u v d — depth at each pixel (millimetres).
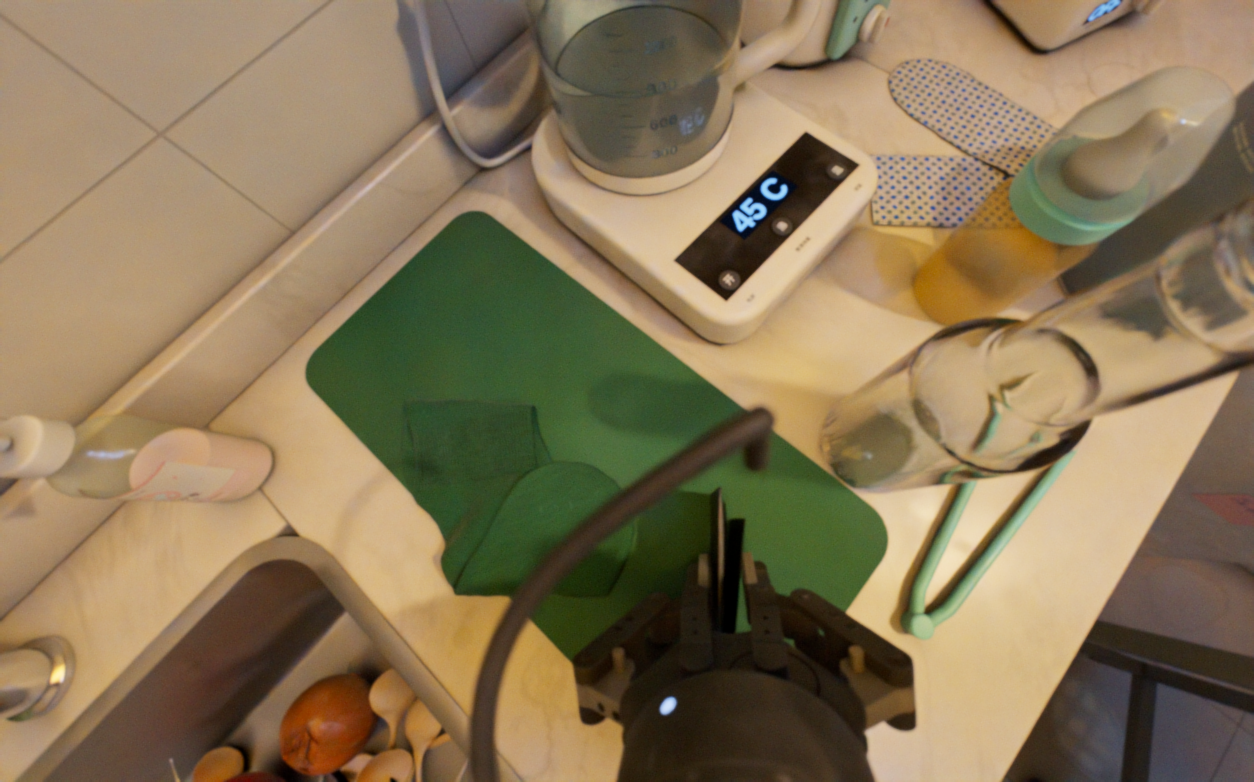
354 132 330
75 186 240
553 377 349
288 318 362
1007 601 287
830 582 294
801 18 287
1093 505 298
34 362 272
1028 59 404
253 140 287
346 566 326
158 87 241
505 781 280
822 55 403
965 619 286
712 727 112
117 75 228
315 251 345
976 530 299
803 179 327
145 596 331
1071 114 384
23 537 311
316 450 353
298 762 363
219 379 349
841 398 331
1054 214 230
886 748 270
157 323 309
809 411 330
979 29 418
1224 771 910
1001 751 265
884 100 403
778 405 333
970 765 265
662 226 326
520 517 311
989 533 298
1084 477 303
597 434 334
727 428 72
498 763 283
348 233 356
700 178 335
